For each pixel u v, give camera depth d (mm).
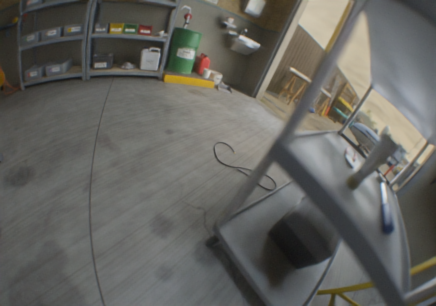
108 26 1005
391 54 156
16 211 292
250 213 593
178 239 571
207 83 2003
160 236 553
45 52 841
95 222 479
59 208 432
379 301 488
